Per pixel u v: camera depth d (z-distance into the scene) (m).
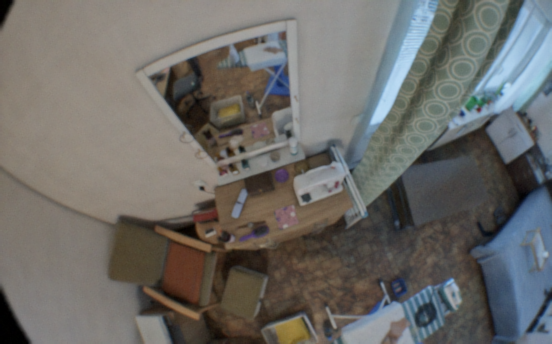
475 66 0.385
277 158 1.154
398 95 0.668
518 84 1.154
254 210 1.275
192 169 1.073
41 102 0.244
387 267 1.817
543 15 0.643
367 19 0.619
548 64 0.926
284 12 0.517
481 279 1.606
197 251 1.458
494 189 2.176
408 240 1.942
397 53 0.928
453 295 0.858
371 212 2.103
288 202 1.304
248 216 1.255
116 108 0.518
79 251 0.718
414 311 0.903
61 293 0.348
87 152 0.571
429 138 0.692
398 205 1.972
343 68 0.823
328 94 0.949
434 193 1.737
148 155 0.811
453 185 1.771
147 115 0.627
